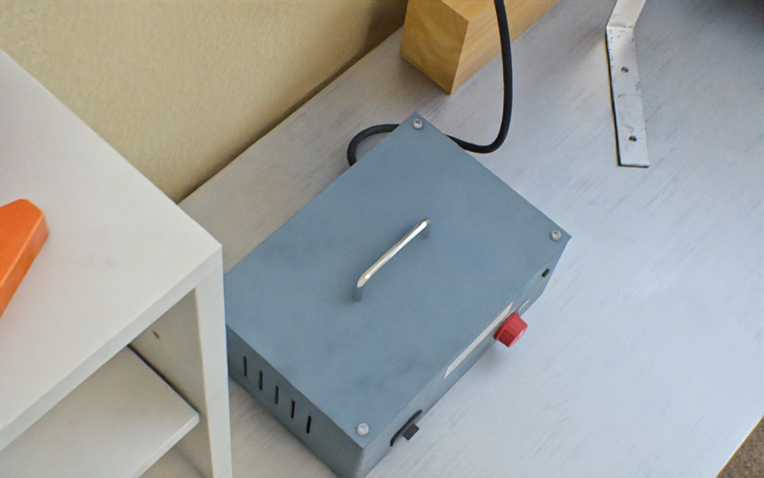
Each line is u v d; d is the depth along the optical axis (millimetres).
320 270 762
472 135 940
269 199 886
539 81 976
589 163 940
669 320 876
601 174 936
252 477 776
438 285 767
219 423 626
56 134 480
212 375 562
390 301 757
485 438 810
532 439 814
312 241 772
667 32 1022
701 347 868
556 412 827
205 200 879
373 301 755
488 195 808
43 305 441
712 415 841
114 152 479
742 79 1005
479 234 791
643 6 1034
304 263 763
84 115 751
